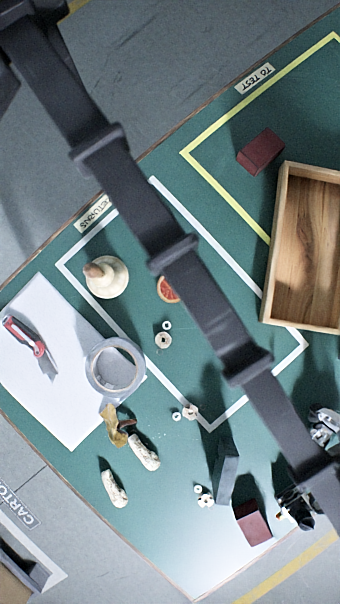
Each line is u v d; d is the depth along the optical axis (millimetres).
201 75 1473
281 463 740
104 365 751
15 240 1519
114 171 361
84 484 759
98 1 1487
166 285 741
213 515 748
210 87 1472
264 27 1456
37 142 1509
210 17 1466
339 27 717
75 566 1533
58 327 754
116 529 759
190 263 361
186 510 751
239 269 738
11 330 739
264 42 1457
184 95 1478
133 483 754
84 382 754
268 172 732
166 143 740
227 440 723
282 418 361
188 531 751
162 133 1485
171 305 745
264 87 728
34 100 1507
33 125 1509
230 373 361
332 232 717
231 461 647
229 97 732
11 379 759
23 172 1514
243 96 731
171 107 1481
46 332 755
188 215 740
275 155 700
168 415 749
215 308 361
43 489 1532
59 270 754
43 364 743
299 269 721
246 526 694
